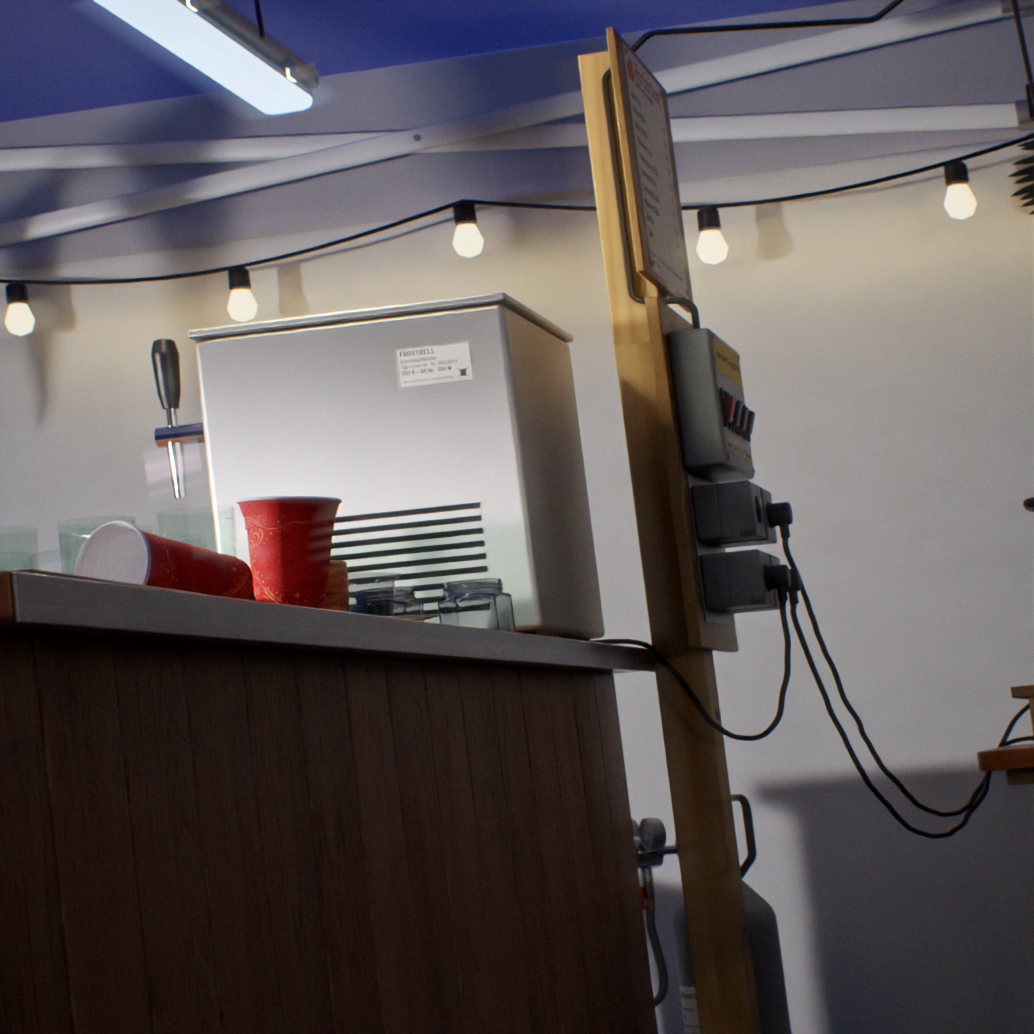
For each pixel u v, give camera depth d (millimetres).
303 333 2827
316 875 1980
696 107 4004
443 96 4095
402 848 2201
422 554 2779
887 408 3912
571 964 2724
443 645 2215
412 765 2266
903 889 3856
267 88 3142
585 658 2747
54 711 1558
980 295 3894
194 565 1871
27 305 4241
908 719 3873
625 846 3064
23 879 1486
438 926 2273
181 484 3011
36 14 3900
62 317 4226
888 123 3892
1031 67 3889
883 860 3866
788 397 3947
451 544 2771
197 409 4163
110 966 1585
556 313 4038
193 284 4180
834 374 3933
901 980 3847
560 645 2642
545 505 2839
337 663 2101
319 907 1976
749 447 3203
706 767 3067
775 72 3978
